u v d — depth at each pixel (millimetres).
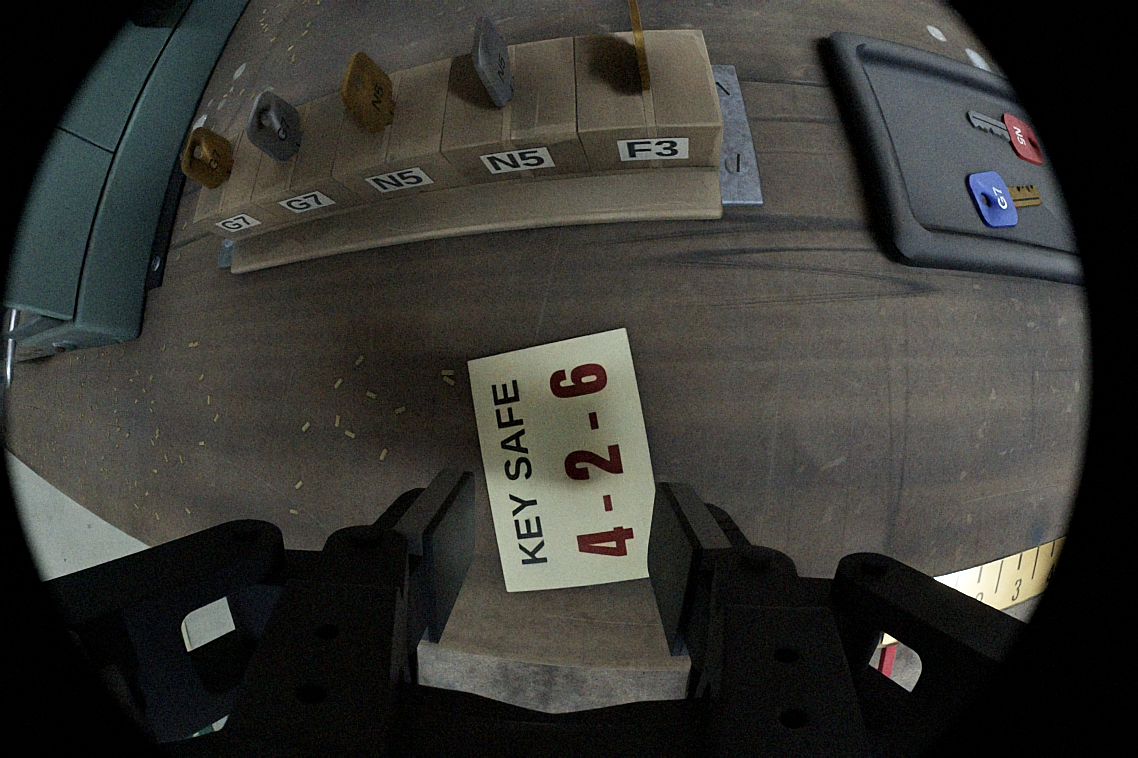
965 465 118
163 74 189
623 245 154
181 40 193
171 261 213
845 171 139
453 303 166
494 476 154
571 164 145
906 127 129
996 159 117
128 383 215
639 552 141
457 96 137
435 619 75
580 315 155
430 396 164
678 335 148
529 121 130
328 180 147
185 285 206
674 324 148
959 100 122
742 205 145
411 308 169
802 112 144
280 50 215
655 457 145
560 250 159
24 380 299
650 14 162
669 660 136
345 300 177
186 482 193
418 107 140
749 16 152
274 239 183
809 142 143
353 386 172
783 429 137
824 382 135
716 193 143
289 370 180
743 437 140
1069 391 104
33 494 396
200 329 199
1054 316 109
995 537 110
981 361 120
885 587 51
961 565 113
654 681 967
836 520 129
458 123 135
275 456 178
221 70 232
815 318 138
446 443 161
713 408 143
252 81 217
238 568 53
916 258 120
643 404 148
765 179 145
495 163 144
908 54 121
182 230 214
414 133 139
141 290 210
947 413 122
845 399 133
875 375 131
